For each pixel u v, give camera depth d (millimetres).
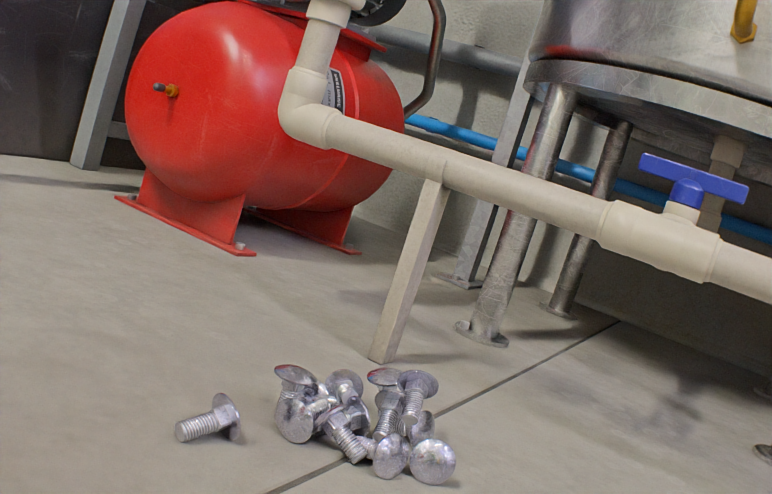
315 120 714
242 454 436
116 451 389
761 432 857
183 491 374
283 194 1014
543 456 582
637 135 1244
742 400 1008
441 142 1587
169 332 596
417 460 471
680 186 655
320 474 446
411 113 1299
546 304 1263
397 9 1162
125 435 410
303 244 1150
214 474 402
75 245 748
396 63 1639
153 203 1022
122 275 703
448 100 1581
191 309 672
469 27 1560
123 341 545
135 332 571
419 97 1282
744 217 1304
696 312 1342
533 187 621
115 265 727
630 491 558
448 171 655
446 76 1583
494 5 1535
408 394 518
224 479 400
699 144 1147
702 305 1337
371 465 477
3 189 877
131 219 946
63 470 352
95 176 1157
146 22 1240
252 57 876
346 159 1044
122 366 501
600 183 1208
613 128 1201
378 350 687
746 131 698
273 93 886
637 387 902
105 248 774
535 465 558
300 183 1008
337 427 469
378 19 1163
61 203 906
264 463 434
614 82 769
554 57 874
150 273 740
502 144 1212
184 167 905
